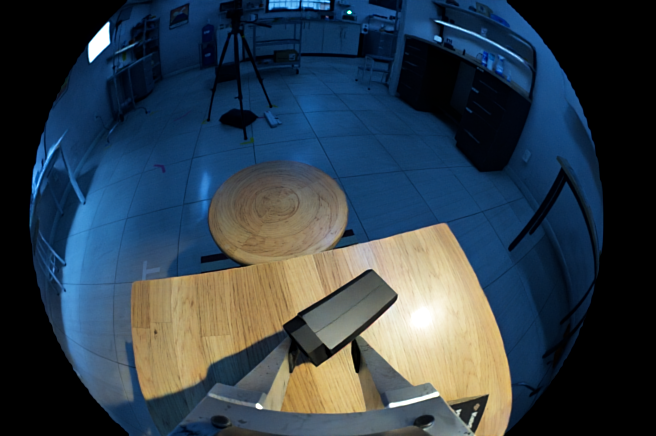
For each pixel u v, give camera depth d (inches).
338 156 58.67
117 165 55.50
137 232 39.65
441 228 14.30
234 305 10.40
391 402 2.16
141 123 75.69
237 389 2.50
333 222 19.18
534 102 38.16
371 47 157.19
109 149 63.55
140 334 8.22
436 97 82.52
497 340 8.81
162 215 43.22
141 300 9.56
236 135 63.80
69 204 42.26
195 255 38.02
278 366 3.86
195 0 84.98
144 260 35.72
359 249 12.98
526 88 39.01
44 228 21.73
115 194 46.59
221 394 2.25
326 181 22.32
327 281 11.65
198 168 53.58
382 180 53.80
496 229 46.32
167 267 35.65
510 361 23.68
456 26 49.76
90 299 26.14
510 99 38.59
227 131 65.47
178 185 49.35
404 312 10.60
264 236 17.90
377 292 6.48
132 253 36.19
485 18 31.95
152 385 6.40
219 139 62.41
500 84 39.02
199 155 57.21
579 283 21.61
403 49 76.85
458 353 8.80
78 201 43.69
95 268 31.43
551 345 20.00
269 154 57.82
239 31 45.10
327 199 20.80
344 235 42.75
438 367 8.44
